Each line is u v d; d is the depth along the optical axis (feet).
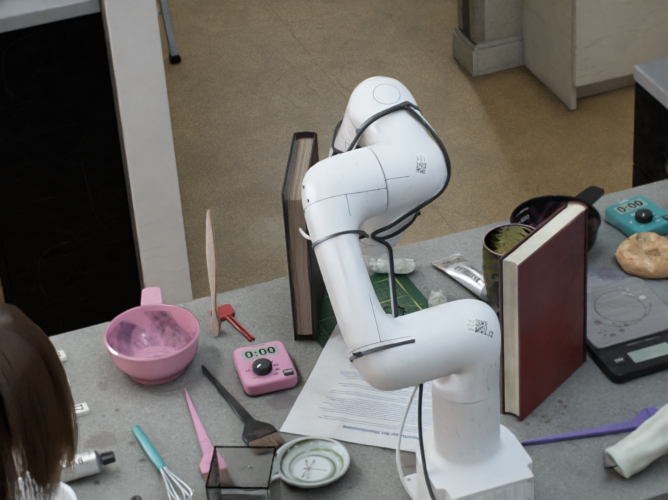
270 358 8.298
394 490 7.602
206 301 8.829
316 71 17.110
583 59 15.903
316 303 8.507
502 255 8.142
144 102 12.372
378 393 8.141
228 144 16.083
